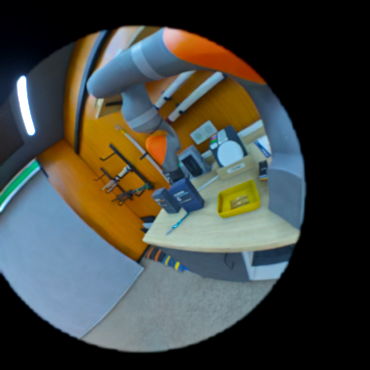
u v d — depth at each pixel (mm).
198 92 356
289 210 75
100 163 1539
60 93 809
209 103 417
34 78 303
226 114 400
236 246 188
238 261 250
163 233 506
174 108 559
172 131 432
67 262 1001
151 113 347
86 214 1598
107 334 495
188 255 451
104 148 1243
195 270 632
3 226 586
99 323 735
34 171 989
